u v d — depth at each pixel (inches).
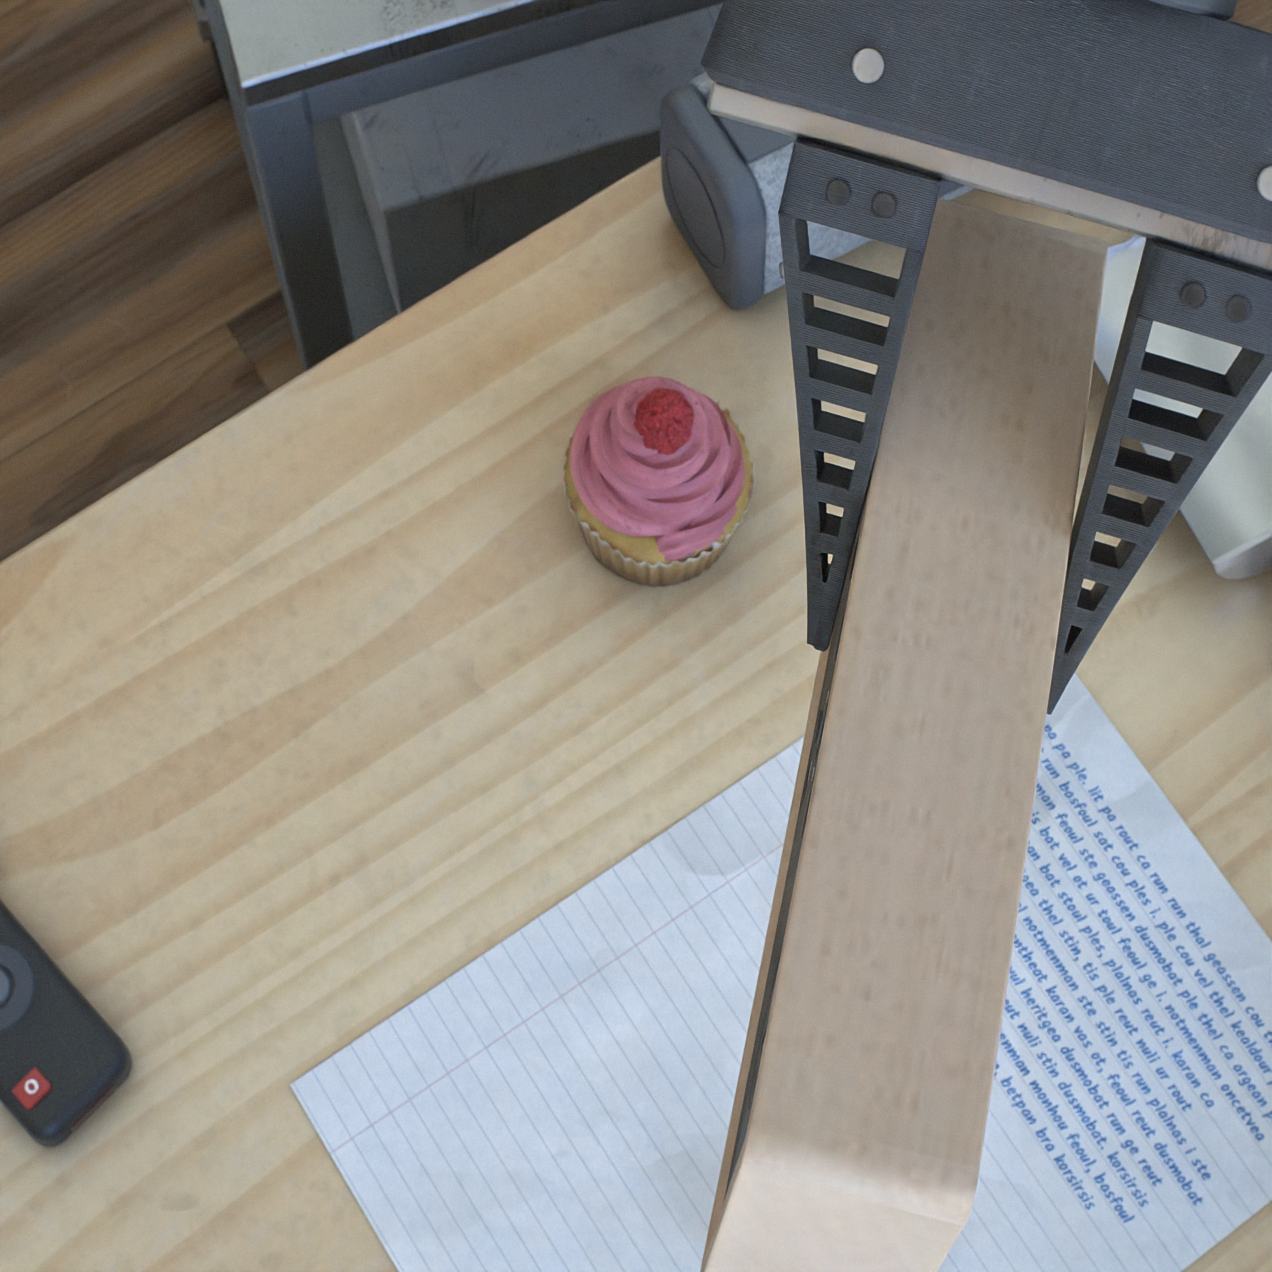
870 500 18.38
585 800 34.32
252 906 33.80
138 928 33.70
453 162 51.74
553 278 37.61
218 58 65.77
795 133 18.08
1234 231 17.36
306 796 34.41
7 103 68.22
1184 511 35.02
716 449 34.26
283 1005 33.25
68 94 68.28
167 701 35.01
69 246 66.29
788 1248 17.27
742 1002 33.12
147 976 33.43
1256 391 17.75
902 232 17.83
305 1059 32.95
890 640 17.86
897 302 17.98
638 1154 32.34
